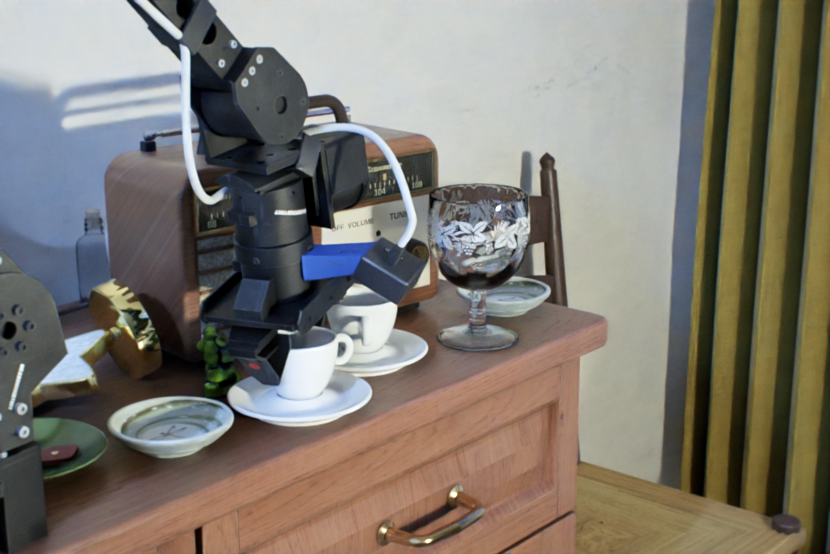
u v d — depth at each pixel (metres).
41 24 1.375
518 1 1.972
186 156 0.975
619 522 1.888
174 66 1.514
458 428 1.227
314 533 1.110
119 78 1.460
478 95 1.940
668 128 2.363
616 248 2.302
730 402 2.399
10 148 1.373
